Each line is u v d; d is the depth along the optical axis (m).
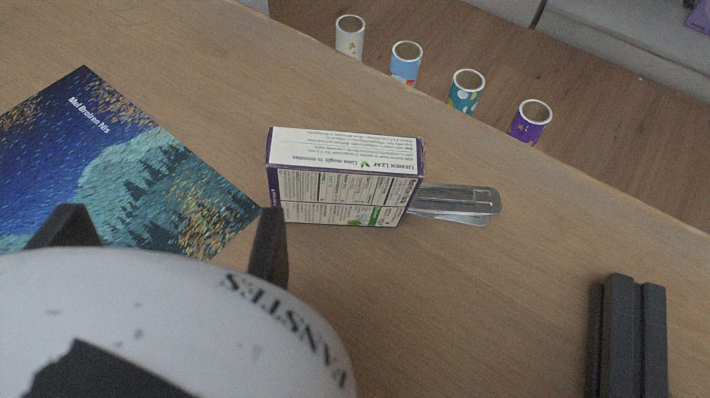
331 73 0.382
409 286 0.291
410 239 0.307
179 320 0.053
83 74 0.372
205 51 0.391
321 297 0.285
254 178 0.328
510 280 0.295
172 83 0.371
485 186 0.330
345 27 0.677
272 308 0.061
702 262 0.305
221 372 0.050
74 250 0.062
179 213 0.311
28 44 0.389
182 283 0.058
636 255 0.306
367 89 0.374
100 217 0.308
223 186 0.323
